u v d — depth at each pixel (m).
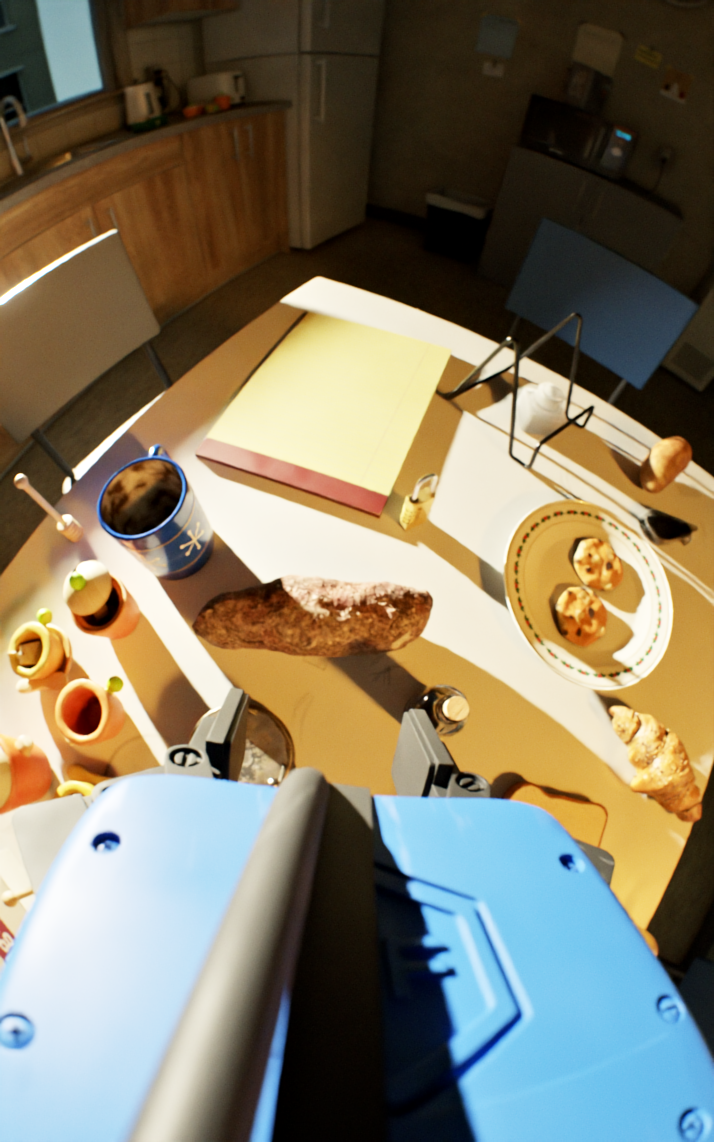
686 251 1.331
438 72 1.063
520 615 0.362
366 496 0.404
